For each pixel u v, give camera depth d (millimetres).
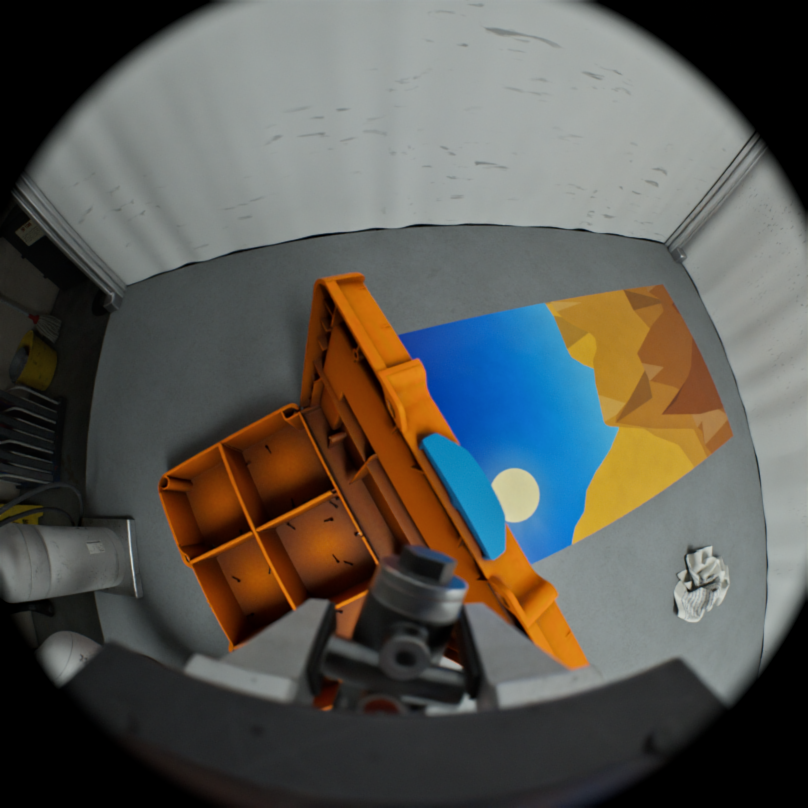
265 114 277
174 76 179
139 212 345
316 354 287
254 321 454
